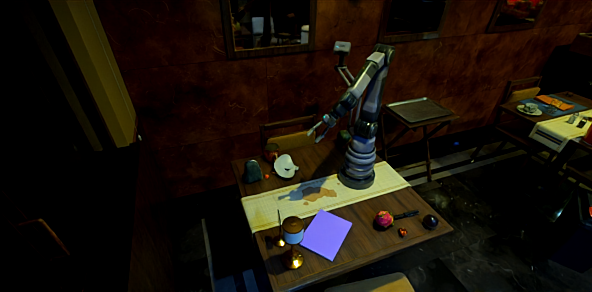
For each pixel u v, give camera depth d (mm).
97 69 1261
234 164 1705
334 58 2134
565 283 1913
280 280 1120
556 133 2052
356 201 1471
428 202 2503
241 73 1943
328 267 1168
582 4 2771
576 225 1837
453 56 2559
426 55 2439
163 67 1743
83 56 1195
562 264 2019
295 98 2217
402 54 2341
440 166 2917
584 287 1892
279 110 2229
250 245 2119
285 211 1409
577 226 1821
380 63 1157
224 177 2425
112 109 1360
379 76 1228
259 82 2029
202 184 2384
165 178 2218
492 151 3145
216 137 2167
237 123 2161
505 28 2558
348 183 1535
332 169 1681
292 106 2251
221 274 1930
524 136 2519
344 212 1411
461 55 2588
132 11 1525
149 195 1632
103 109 1346
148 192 1625
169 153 2103
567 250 1939
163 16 1589
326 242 1251
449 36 2408
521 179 2736
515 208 2460
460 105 3008
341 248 1243
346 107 1125
